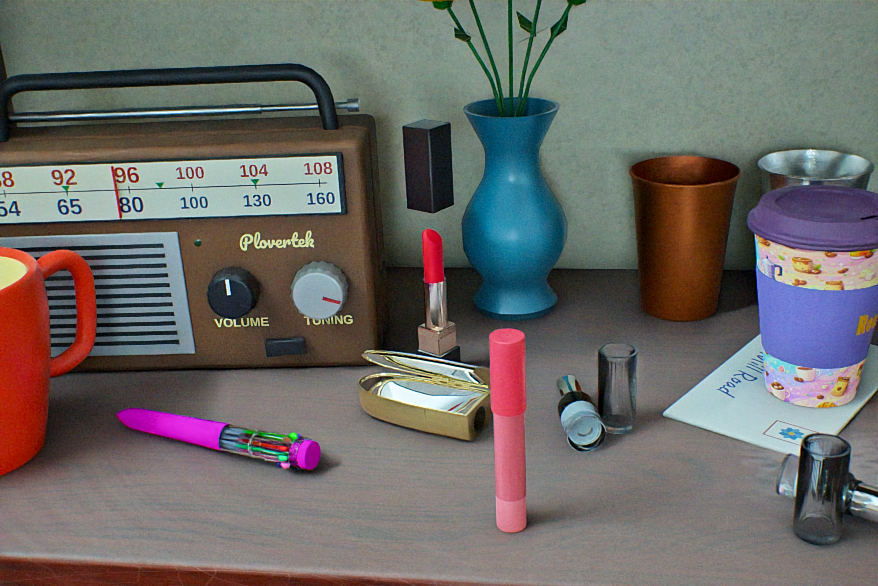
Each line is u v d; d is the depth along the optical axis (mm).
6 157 644
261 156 635
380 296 707
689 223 698
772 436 576
